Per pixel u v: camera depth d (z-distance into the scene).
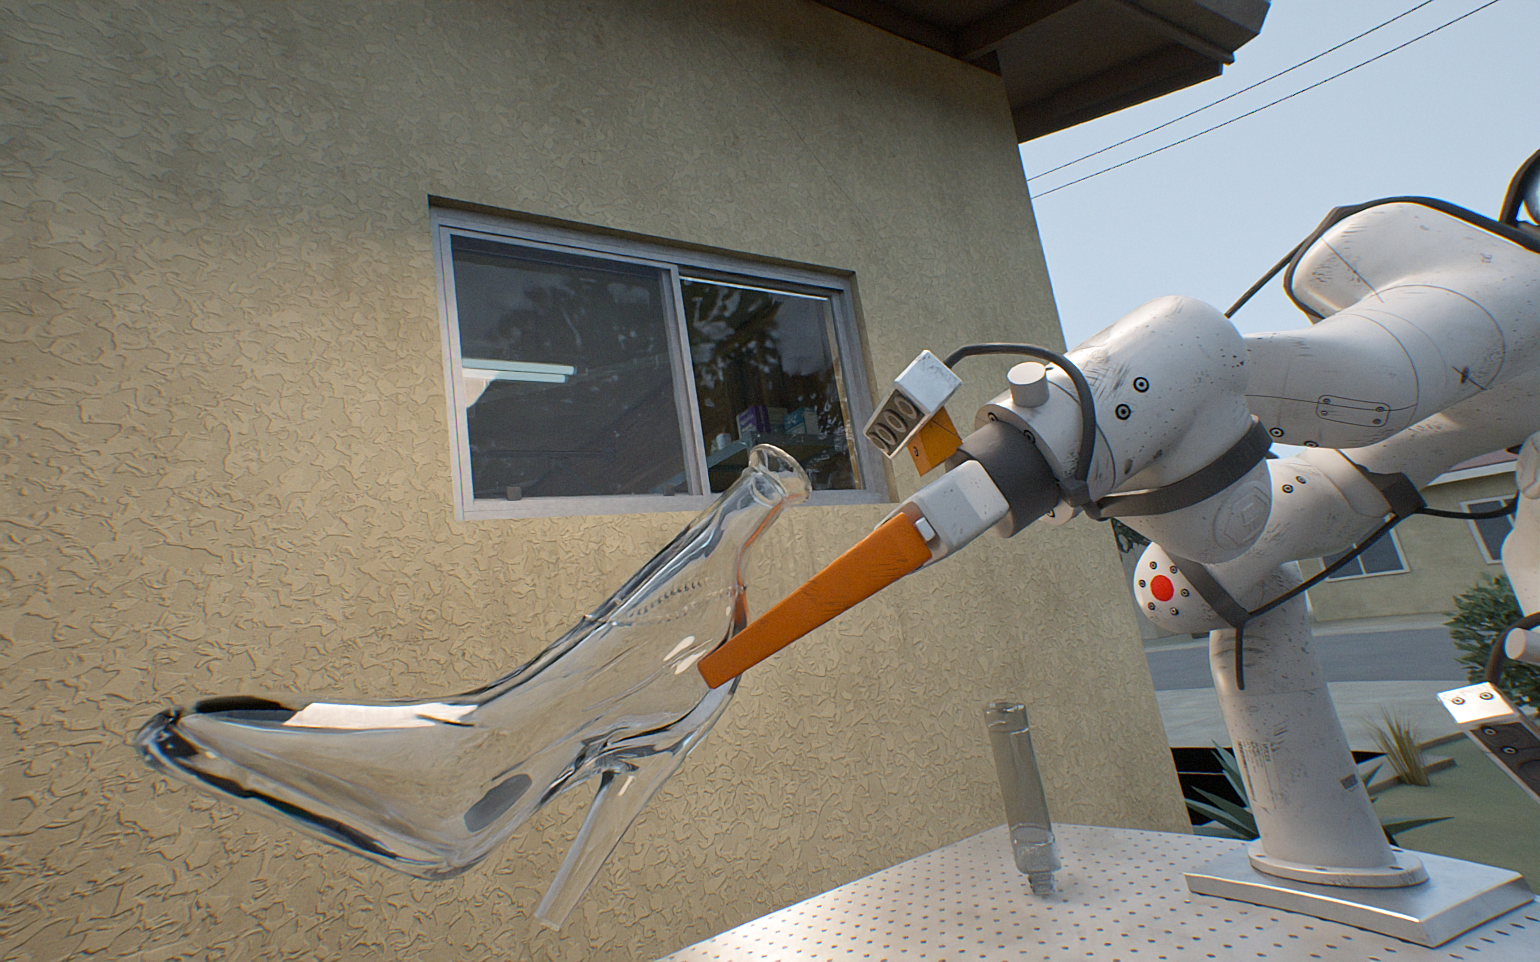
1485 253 0.579
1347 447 0.567
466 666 1.371
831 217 2.148
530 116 1.722
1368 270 0.603
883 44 2.469
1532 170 0.702
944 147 2.506
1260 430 0.469
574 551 1.523
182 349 1.280
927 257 2.324
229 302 1.329
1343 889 0.783
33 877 1.090
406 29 1.623
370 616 1.315
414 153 1.561
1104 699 2.237
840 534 1.883
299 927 1.182
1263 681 0.841
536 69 1.761
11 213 1.241
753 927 0.963
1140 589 0.866
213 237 1.344
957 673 1.969
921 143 2.447
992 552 2.150
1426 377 0.533
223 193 1.370
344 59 1.539
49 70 1.316
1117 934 0.776
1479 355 0.546
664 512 1.646
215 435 1.270
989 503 0.407
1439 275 0.577
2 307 1.205
